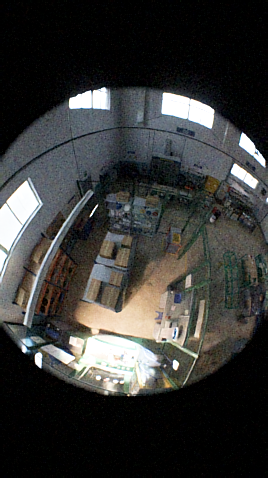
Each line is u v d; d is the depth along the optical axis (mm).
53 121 1369
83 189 4704
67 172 3257
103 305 2330
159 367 2086
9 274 1704
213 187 7034
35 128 1026
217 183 6598
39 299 2395
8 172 1097
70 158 3063
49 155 2121
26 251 2365
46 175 2398
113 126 4640
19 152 1096
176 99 2517
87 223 4963
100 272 2745
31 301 1396
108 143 5133
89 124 2868
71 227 4574
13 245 1902
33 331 2197
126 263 2746
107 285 2585
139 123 4825
